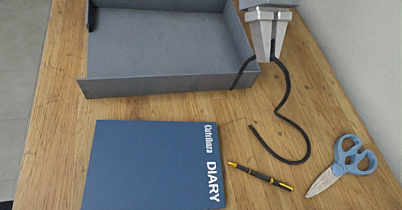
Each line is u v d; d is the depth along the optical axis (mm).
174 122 372
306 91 511
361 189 414
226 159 380
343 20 550
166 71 439
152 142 346
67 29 438
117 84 356
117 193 298
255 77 437
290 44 586
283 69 294
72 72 393
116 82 350
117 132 340
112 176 307
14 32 1254
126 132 344
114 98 387
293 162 400
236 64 495
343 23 551
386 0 454
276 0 256
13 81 1111
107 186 299
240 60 499
